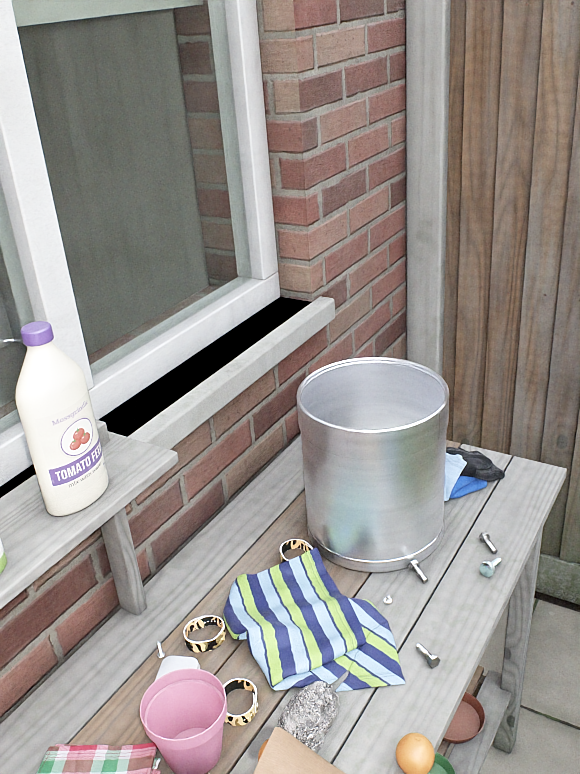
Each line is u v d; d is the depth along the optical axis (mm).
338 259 1701
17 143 1005
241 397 1465
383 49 1690
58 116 2187
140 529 1273
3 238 1083
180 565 1322
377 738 993
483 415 2167
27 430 869
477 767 1602
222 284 1747
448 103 1822
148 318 2373
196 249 2140
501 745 1865
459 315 2064
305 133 1476
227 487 1485
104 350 1492
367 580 1257
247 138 1463
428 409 1330
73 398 883
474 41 1724
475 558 1284
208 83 1522
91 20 1970
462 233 1952
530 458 2157
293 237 1585
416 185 1924
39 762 994
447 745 1655
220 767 972
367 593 1231
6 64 965
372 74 1668
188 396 1301
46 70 2131
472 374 2132
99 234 2319
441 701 1037
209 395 1310
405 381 1346
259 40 1421
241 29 1367
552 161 1758
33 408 853
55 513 925
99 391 1237
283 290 1662
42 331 840
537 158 1769
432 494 1237
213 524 1417
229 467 1477
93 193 2253
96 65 2029
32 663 1110
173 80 1922
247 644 1153
